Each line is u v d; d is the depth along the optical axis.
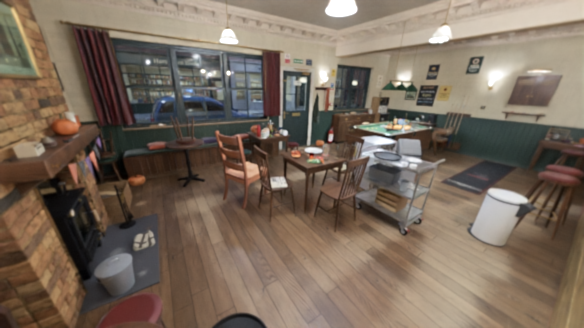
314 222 2.617
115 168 3.450
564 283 1.724
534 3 2.657
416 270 1.955
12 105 1.263
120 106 3.440
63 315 1.334
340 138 6.361
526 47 4.391
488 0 2.957
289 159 2.797
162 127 3.913
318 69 5.478
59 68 2.990
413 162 2.348
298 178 3.882
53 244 1.382
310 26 4.638
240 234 2.370
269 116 4.853
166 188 3.377
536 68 4.327
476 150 5.404
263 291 1.715
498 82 4.838
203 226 2.488
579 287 1.332
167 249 2.126
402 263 2.030
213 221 2.585
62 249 1.468
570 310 1.263
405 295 1.713
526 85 4.418
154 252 2.069
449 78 5.620
